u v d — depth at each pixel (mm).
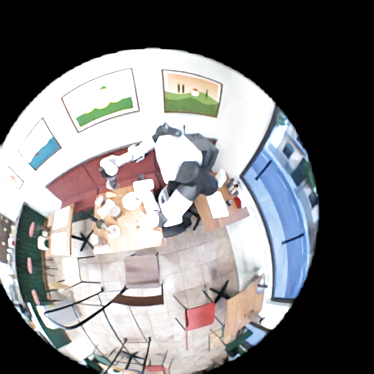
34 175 781
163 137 434
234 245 1315
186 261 1393
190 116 788
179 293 1199
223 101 462
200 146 366
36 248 1281
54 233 947
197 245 1471
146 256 1060
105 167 535
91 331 810
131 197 1019
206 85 313
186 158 363
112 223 930
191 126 928
